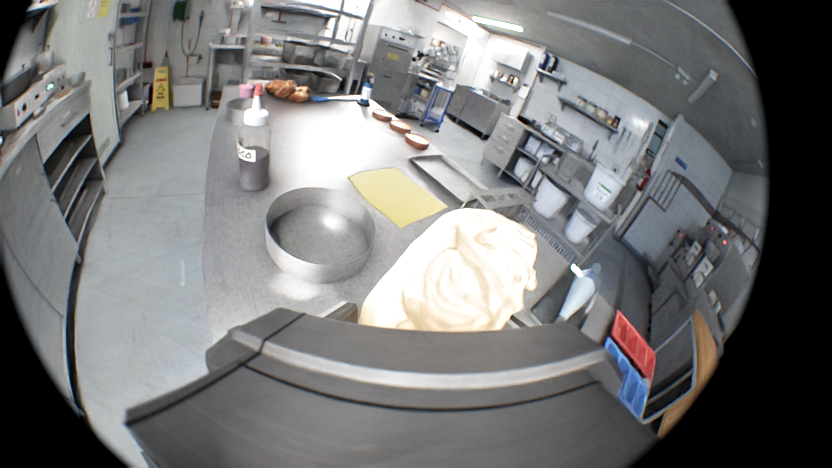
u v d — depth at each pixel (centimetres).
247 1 231.0
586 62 329.8
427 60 702.5
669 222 196.3
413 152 85.4
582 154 272.3
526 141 317.9
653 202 230.5
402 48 352.4
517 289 9.0
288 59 123.2
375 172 65.6
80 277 49.0
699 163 138.5
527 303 38.0
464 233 12.0
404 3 374.1
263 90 102.7
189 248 110.3
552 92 304.3
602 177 116.3
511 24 373.1
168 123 211.6
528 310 36.5
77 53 49.5
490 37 508.2
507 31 445.4
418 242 13.8
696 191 143.9
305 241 39.2
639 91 248.1
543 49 400.7
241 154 40.7
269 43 283.4
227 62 296.7
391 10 372.8
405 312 11.4
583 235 129.9
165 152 170.3
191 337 70.7
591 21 171.8
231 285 27.5
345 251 40.0
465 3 370.6
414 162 75.6
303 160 60.8
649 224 234.8
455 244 13.4
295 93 96.4
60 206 46.7
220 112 71.4
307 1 301.6
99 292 53.9
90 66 71.8
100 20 63.0
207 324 80.4
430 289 11.1
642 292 169.2
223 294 25.8
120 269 73.6
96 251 69.1
